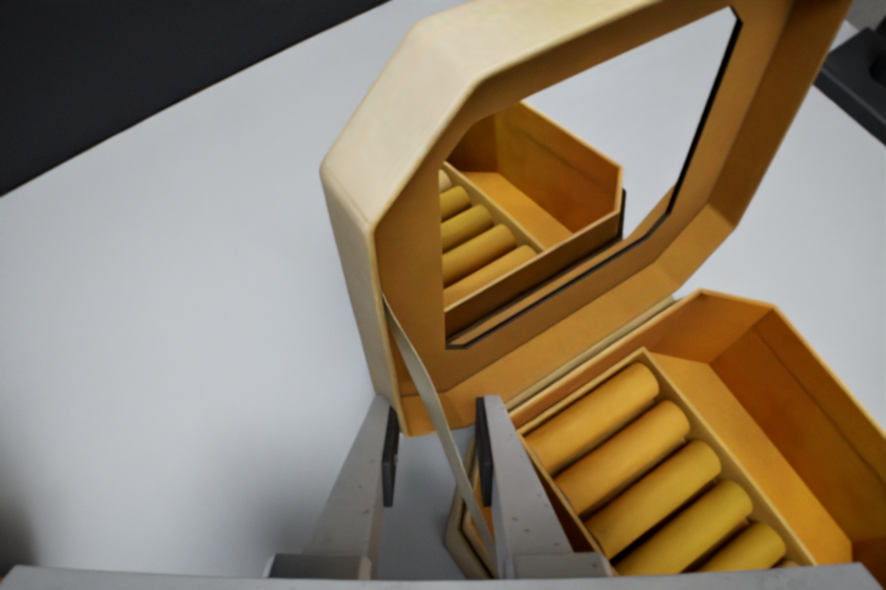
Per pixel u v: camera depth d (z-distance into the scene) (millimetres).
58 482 230
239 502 231
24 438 236
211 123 307
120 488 231
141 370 251
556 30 95
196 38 291
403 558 225
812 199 304
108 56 269
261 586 85
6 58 239
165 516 227
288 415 246
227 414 245
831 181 310
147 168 294
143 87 293
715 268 284
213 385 250
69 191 287
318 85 320
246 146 302
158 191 289
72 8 241
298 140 304
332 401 250
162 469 235
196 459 237
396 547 227
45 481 230
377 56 331
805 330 272
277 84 320
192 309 264
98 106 285
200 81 312
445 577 223
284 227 283
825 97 336
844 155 318
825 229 297
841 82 325
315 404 249
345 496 126
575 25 95
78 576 86
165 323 261
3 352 251
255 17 304
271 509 231
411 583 86
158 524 226
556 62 118
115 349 254
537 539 113
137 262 272
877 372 265
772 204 301
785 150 317
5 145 267
